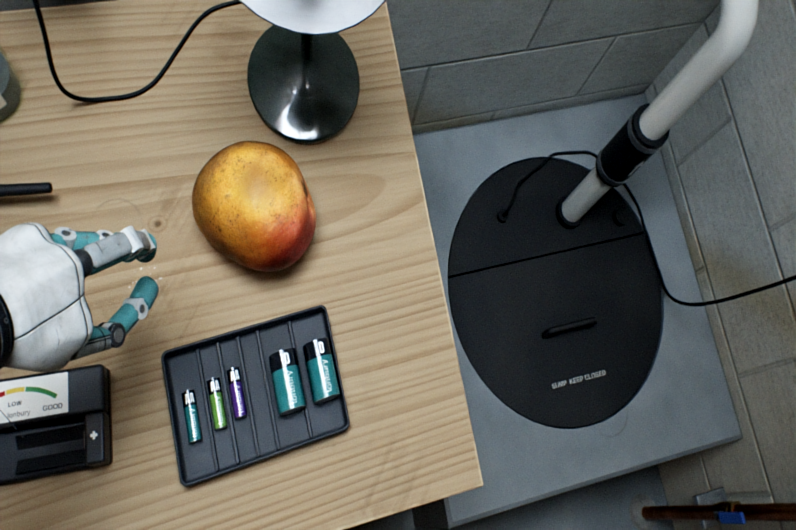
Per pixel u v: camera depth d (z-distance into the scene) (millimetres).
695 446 1435
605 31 1334
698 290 1523
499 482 1343
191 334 815
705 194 1475
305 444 789
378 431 827
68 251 508
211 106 887
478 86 1389
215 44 908
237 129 886
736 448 1496
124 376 791
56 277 494
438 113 1446
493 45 1267
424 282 882
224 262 842
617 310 1481
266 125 891
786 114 1236
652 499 1788
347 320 852
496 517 1705
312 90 889
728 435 1454
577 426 1404
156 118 870
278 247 766
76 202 828
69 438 753
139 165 852
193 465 779
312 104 889
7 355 475
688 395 1459
